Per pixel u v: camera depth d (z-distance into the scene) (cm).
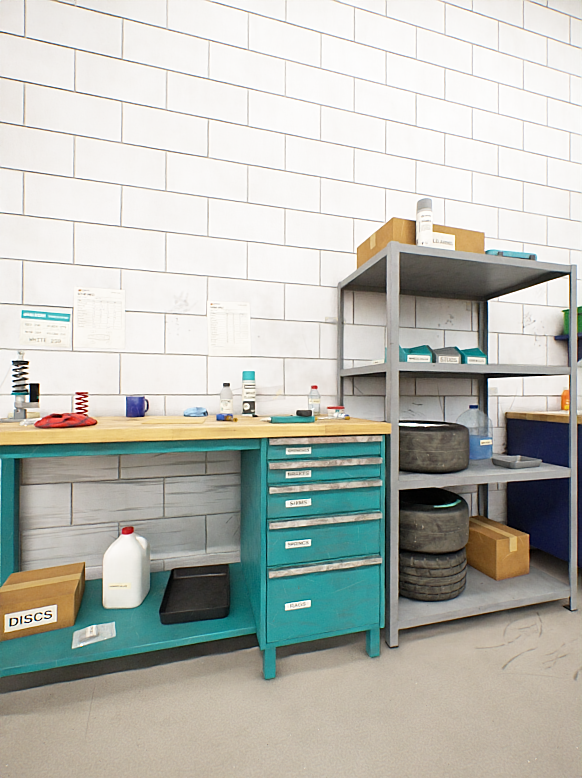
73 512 161.7
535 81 232.4
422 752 99.3
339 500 129.5
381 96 203.1
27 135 157.6
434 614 145.4
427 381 210.3
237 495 181.0
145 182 170.2
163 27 172.6
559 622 156.0
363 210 199.9
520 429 214.7
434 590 151.7
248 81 183.3
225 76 180.2
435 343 211.8
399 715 110.6
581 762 96.7
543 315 233.3
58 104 160.8
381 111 203.1
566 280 238.6
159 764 95.8
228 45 181.3
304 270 190.7
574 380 165.0
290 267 188.7
